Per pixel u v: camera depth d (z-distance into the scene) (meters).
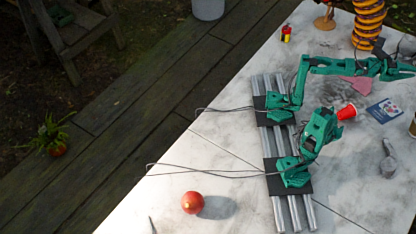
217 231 1.209
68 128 2.384
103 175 2.188
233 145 1.394
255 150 1.379
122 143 2.312
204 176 1.323
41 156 2.270
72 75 2.516
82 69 2.676
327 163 1.342
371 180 1.300
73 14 2.545
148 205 1.265
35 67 2.694
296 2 3.055
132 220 1.236
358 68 1.219
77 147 2.303
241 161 1.354
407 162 1.337
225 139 1.410
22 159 2.267
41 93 2.548
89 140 2.330
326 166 1.335
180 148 1.391
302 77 1.270
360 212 1.235
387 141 1.366
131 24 2.949
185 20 2.959
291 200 1.241
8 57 2.758
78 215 2.052
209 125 1.448
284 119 1.412
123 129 2.371
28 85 2.590
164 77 2.616
